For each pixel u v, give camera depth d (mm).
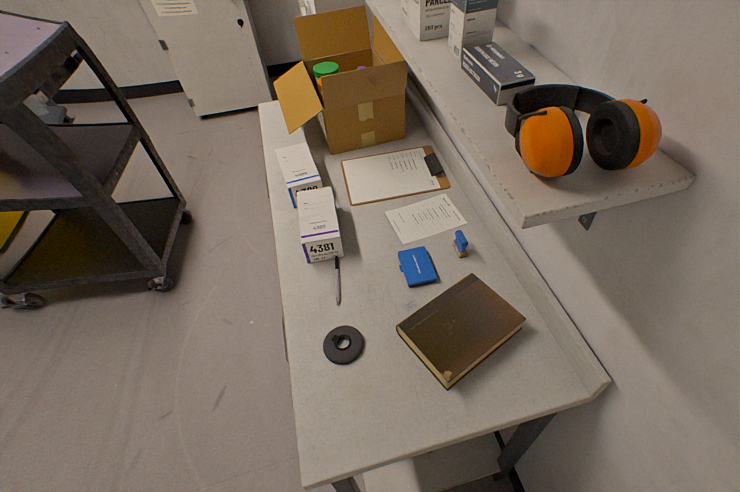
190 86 3002
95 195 1601
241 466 1563
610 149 499
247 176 2744
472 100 641
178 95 3527
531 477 1284
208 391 1765
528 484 1327
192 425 1674
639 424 711
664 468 688
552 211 472
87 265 2020
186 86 2995
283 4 3283
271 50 3509
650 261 595
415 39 801
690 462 635
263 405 1712
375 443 747
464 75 695
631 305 655
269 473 1542
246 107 3226
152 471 1575
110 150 1825
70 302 2121
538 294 887
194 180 2741
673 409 629
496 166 530
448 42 752
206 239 2371
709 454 600
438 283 975
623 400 735
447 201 1163
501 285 963
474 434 757
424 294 956
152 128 3195
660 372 631
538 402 781
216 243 2346
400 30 833
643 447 719
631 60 552
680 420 623
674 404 624
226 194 2630
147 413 1718
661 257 575
